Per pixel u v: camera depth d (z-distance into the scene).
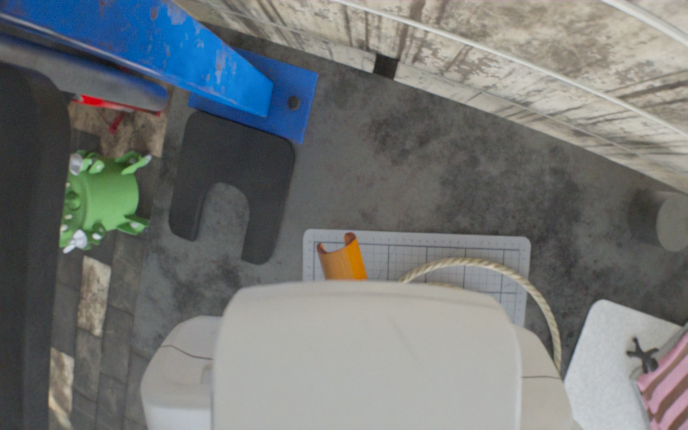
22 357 0.109
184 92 0.471
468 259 0.456
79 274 1.480
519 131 0.444
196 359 0.167
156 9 0.198
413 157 0.458
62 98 0.110
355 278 0.221
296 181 0.473
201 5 0.490
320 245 0.274
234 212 0.484
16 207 0.103
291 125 0.455
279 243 0.484
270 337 0.070
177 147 0.480
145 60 0.202
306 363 0.068
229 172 0.464
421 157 0.457
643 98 0.293
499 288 0.465
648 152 0.434
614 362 0.463
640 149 0.437
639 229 0.423
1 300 0.107
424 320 0.070
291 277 0.487
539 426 0.133
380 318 0.070
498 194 0.454
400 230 0.469
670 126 0.322
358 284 0.080
